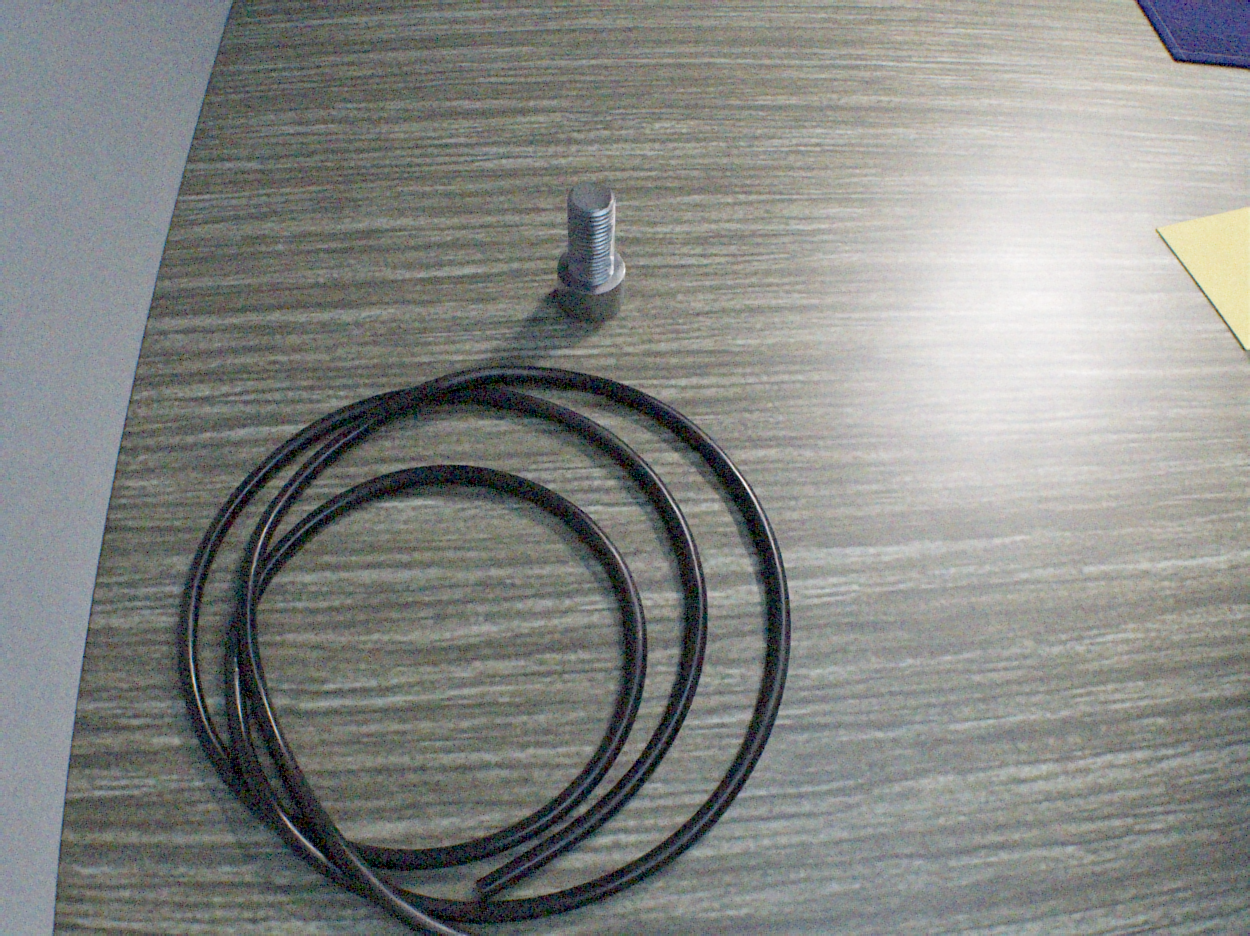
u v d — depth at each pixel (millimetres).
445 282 473
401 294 469
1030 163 533
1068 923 338
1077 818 358
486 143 522
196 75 522
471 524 411
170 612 386
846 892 344
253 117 529
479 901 338
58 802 340
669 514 409
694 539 405
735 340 462
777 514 418
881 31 586
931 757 369
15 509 328
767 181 515
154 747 358
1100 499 428
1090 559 413
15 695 318
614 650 386
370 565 400
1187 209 523
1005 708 380
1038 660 390
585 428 428
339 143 519
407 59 556
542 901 332
